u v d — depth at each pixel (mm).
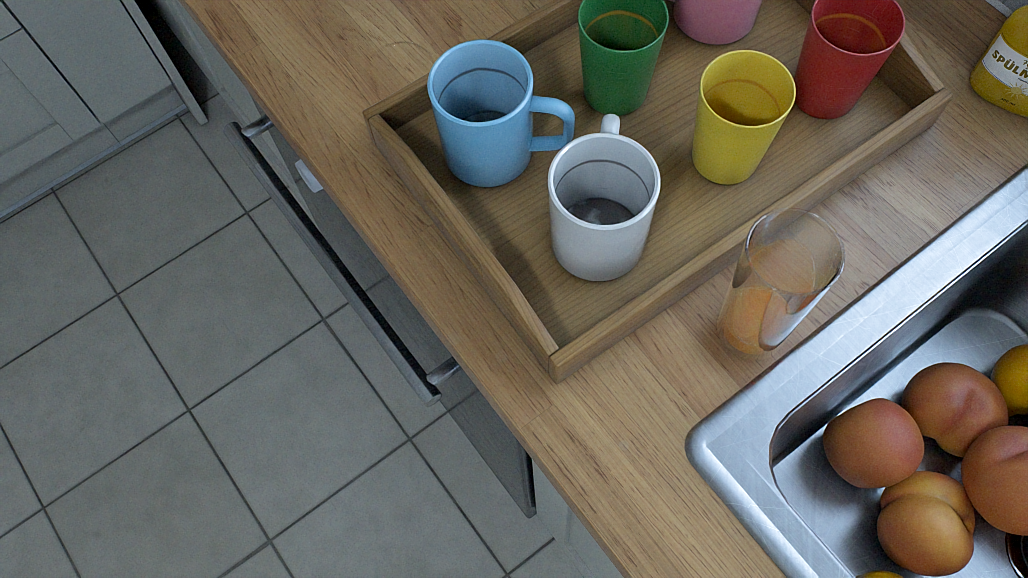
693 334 730
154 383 1697
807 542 658
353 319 1734
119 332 1742
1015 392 827
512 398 714
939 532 743
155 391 1690
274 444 1641
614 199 759
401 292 1064
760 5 807
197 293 1769
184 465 1631
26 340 1743
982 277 841
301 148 816
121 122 1870
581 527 1116
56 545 1582
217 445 1644
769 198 767
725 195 770
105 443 1653
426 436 1636
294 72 851
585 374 719
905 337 806
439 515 1578
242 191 1860
